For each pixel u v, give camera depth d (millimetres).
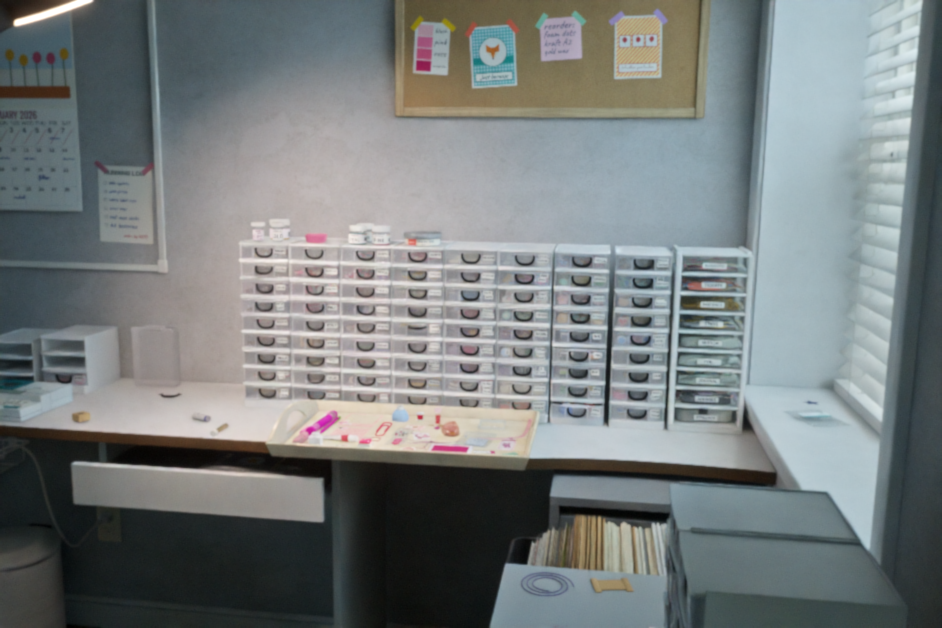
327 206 2217
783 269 2003
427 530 2323
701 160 2064
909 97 1694
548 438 1899
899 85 1691
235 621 2440
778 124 1953
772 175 1973
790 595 694
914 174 966
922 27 968
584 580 1292
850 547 784
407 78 2124
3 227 2360
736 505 878
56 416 2014
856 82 1915
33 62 2263
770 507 874
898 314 1003
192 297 2312
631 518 1674
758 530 818
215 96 2213
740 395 1926
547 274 1956
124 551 2470
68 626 2512
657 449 1835
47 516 2488
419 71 2116
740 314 1897
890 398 1019
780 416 1798
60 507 2477
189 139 2242
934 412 928
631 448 1839
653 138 2072
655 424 1967
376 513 2214
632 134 2078
